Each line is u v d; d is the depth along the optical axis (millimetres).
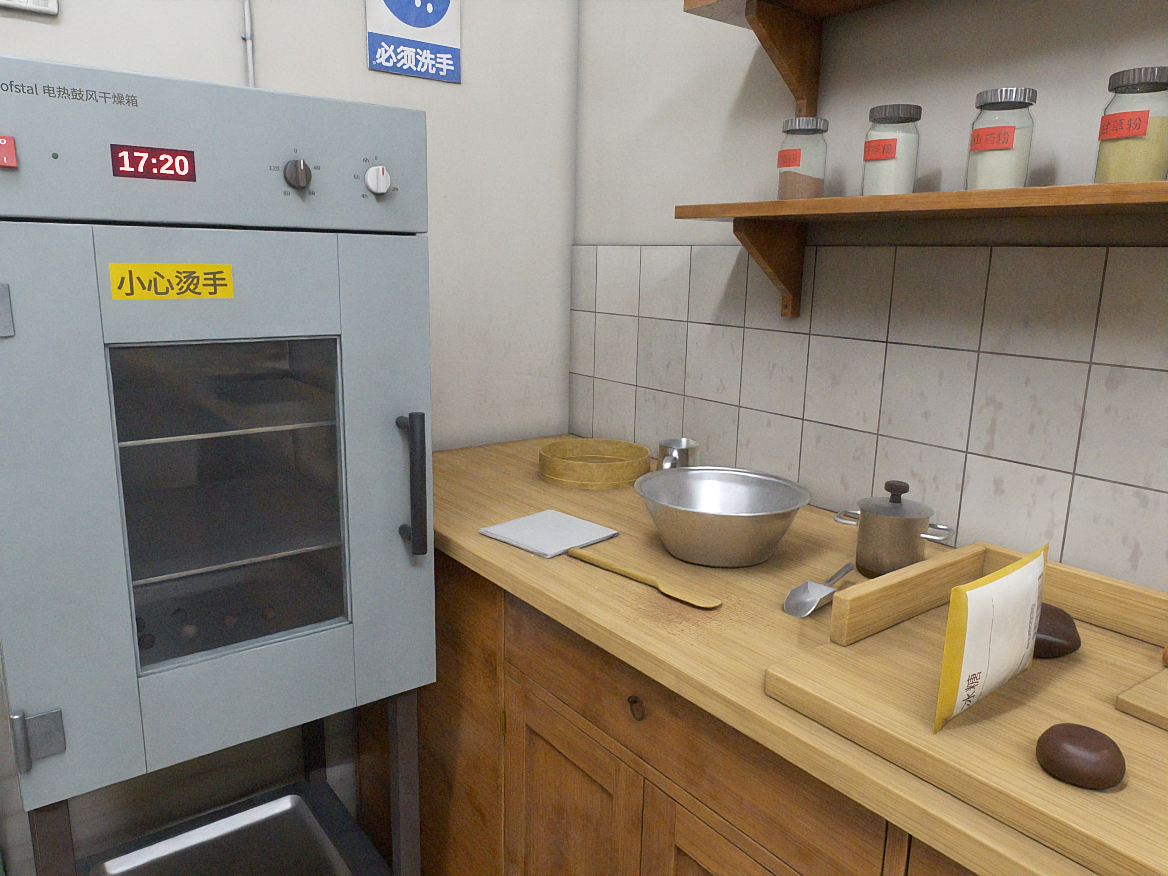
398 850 1375
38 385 905
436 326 1775
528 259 1884
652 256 1733
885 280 1313
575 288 1955
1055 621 847
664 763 967
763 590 1091
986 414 1208
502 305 1865
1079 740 646
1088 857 594
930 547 1270
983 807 654
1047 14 1091
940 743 697
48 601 949
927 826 662
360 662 1205
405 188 1117
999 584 724
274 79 1493
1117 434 1075
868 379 1357
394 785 1356
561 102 1862
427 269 1157
